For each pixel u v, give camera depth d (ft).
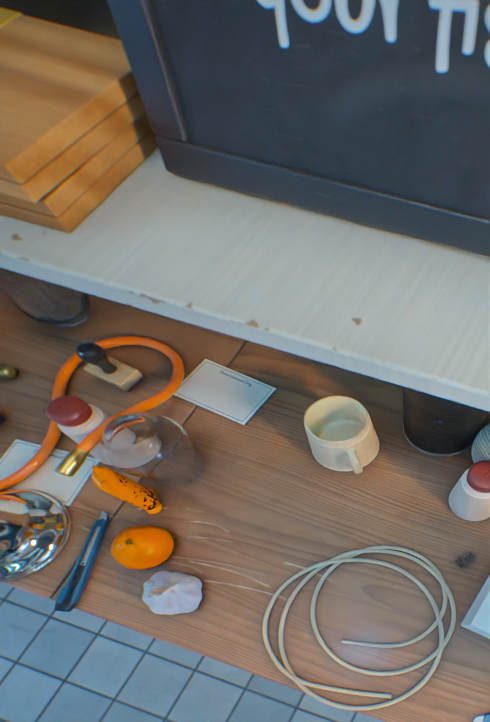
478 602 1.591
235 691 4.279
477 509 1.749
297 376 2.124
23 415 2.013
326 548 1.831
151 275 0.900
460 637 1.720
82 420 1.655
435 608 1.732
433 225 0.904
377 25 0.689
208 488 1.911
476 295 0.903
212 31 0.761
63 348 2.146
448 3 0.646
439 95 0.738
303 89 0.791
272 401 2.071
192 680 4.304
